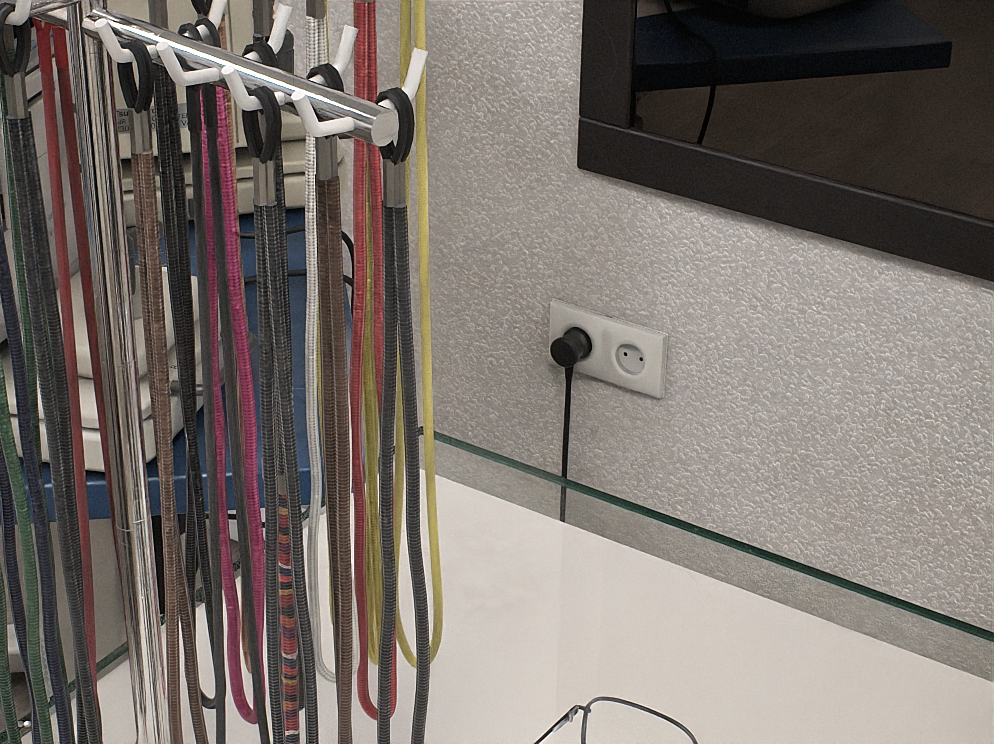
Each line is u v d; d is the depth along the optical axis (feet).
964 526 6.880
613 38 6.802
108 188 1.909
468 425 8.034
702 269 7.058
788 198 6.672
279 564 2.003
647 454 7.561
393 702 2.510
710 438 7.356
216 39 1.796
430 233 7.719
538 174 7.298
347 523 1.915
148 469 5.263
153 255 1.835
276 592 1.908
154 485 5.235
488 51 7.194
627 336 7.331
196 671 2.113
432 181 7.603
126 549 2.119
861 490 7.065
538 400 7.762
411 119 1.652
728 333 7.110
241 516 2.073
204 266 1.902
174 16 6.225
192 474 2.193
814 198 6.614
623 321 7.345
